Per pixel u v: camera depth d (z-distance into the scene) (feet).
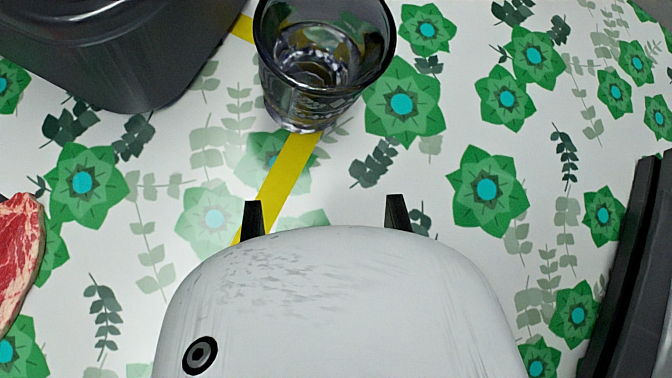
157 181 0.713
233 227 0.724
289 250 0.279
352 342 0.223
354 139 0.788
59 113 0.699
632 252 0.803
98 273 0.669
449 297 0.261
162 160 0.721
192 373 0.226
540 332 0.790
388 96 0.815
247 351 0.225
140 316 0.671
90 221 0.681
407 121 0.813
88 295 0.659
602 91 0.920
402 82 0.825
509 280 0.796
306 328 0.231
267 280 0.261
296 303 0.244
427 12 0.865
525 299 0.795
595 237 0.848
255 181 0.743
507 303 0.787
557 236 0.831
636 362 0.652
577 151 0.875
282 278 0.260
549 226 0.831
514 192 0.829
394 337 0.228
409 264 0.274
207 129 0.744
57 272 0.655
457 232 0.793
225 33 0.779
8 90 0.686
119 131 0.715
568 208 0.847
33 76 0.699
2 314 0.595
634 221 0.834
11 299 0.604
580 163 0.871
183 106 0.743
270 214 0.738
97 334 0.651
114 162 0.705
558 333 0.796
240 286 0.262
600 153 0.887
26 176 0.670
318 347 0.221
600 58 0.938
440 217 0.792
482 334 0.249
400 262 0.273
